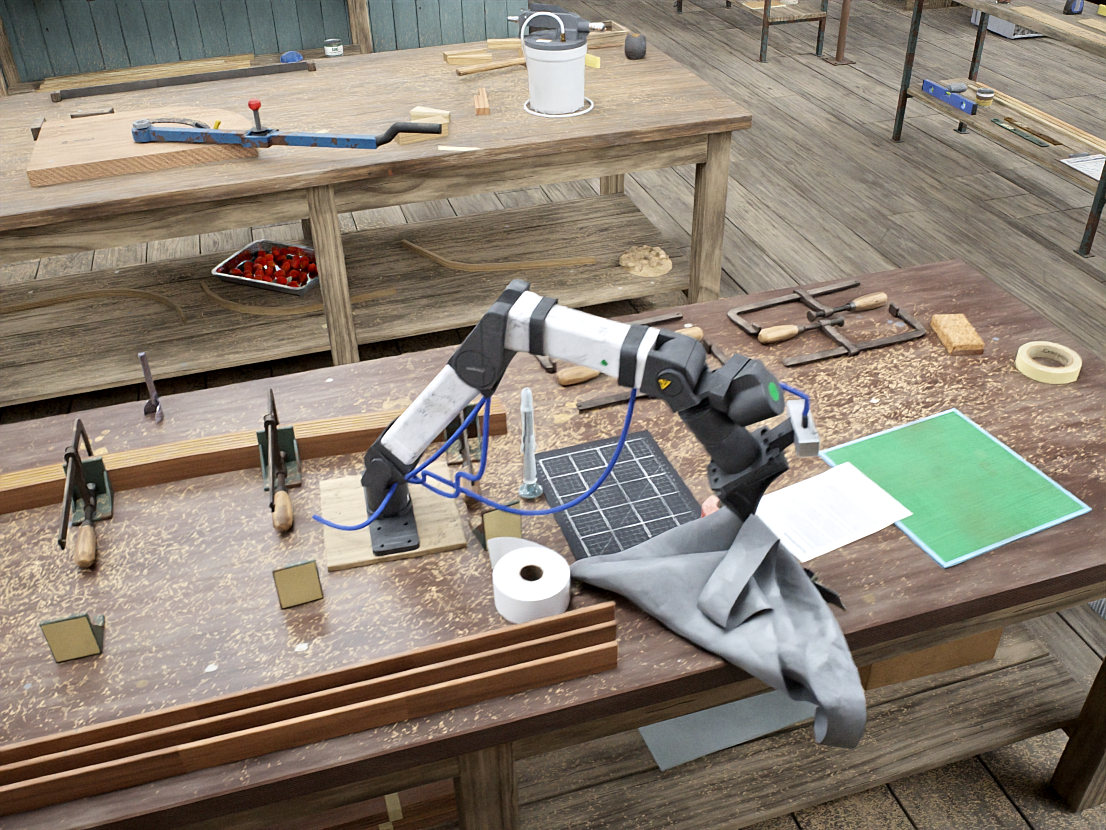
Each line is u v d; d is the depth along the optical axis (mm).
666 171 4837
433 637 1367
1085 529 1506
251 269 3609
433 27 6120
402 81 3400
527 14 2997
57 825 1144
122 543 1537
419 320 3322
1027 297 3756
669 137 3009
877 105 5555
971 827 2004
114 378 3083
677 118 3028
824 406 1786
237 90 3376
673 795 1860
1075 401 1778
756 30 6869
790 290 2136
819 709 1401
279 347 3206
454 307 3387
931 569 1447
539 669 1273
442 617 1397
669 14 7273
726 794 1858
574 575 1420
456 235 3845
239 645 1363
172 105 3268
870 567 1454
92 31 5590
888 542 1496
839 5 7392
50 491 1604
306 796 1300
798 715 1999
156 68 5513
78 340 3278
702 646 1326
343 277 3009
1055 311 3667
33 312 3443
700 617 1332
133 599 1439
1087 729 1936
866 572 1446
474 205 4566
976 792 2068
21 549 1531
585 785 1883
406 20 6052
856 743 1328
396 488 1512
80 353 3210
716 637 1311
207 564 1495
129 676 1323
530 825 1817
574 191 4668
